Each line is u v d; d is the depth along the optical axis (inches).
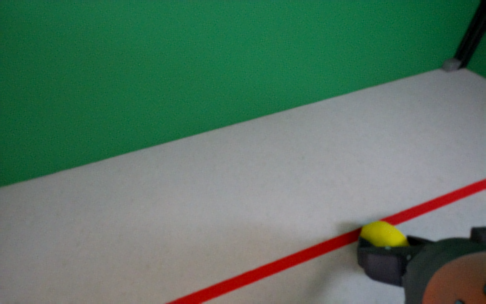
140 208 20.12
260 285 15.82
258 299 15.30
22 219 20.09
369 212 18.69
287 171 21.72
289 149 23.43
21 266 17.55
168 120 23.53
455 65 29.71
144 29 18.28
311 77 25.64
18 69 17.38
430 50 28.54
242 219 18.94
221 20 19.55
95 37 17.64
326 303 14.94
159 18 18.15
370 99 27.69
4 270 17.43
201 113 24.18
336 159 22.28
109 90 20.16
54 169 22.96
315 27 22.39
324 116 26.25
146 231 18.75
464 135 23.27
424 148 22.52
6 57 16.76
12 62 17.03
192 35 19.56
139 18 17.76
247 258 16.98
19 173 22.13
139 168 22.97
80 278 16.76
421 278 8.21
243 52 21.72
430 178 20.36
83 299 15.89
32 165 22.05
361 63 26.56
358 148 22.99
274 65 23.45
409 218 18.18
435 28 26.78
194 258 17.20
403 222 18.01
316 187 20.44
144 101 21.65
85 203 20.76
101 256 17.68
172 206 20.06
